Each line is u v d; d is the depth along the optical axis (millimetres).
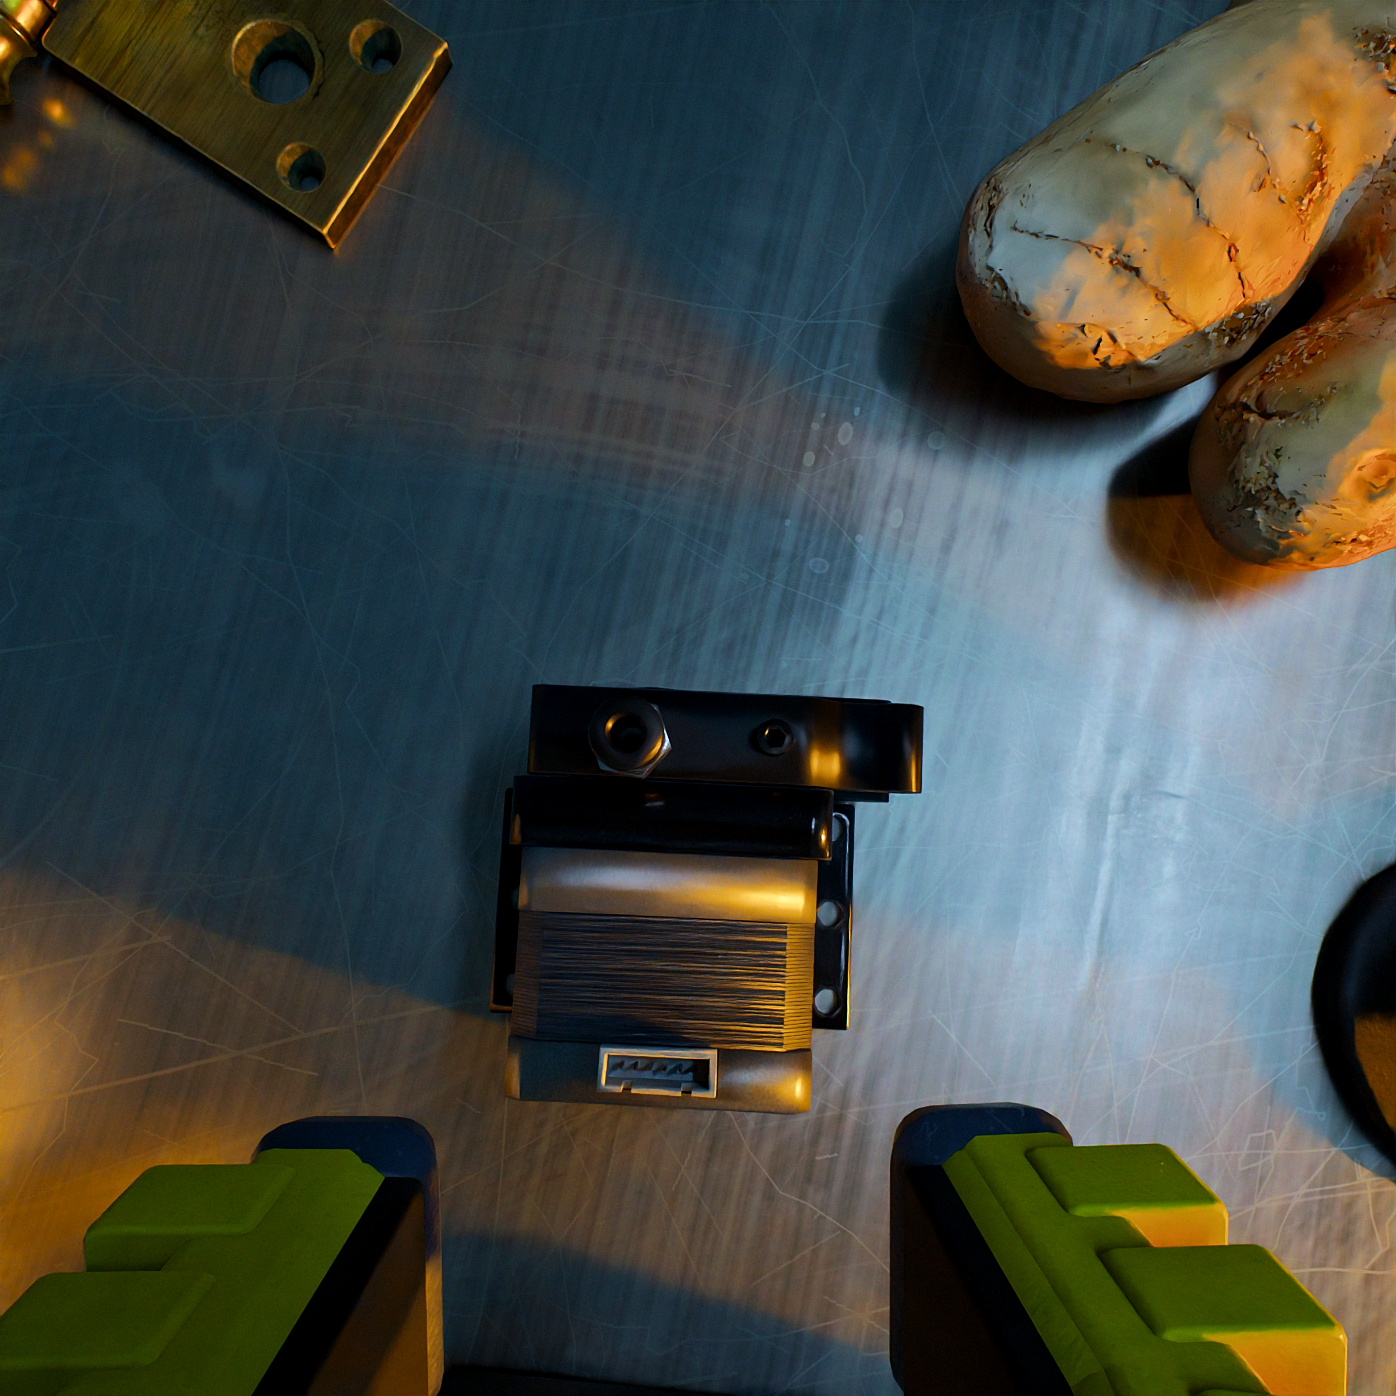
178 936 205
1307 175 179
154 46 214
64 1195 201
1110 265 179
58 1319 71
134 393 215
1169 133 178
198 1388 66
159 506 213
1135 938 203
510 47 220
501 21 221
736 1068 158
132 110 215
